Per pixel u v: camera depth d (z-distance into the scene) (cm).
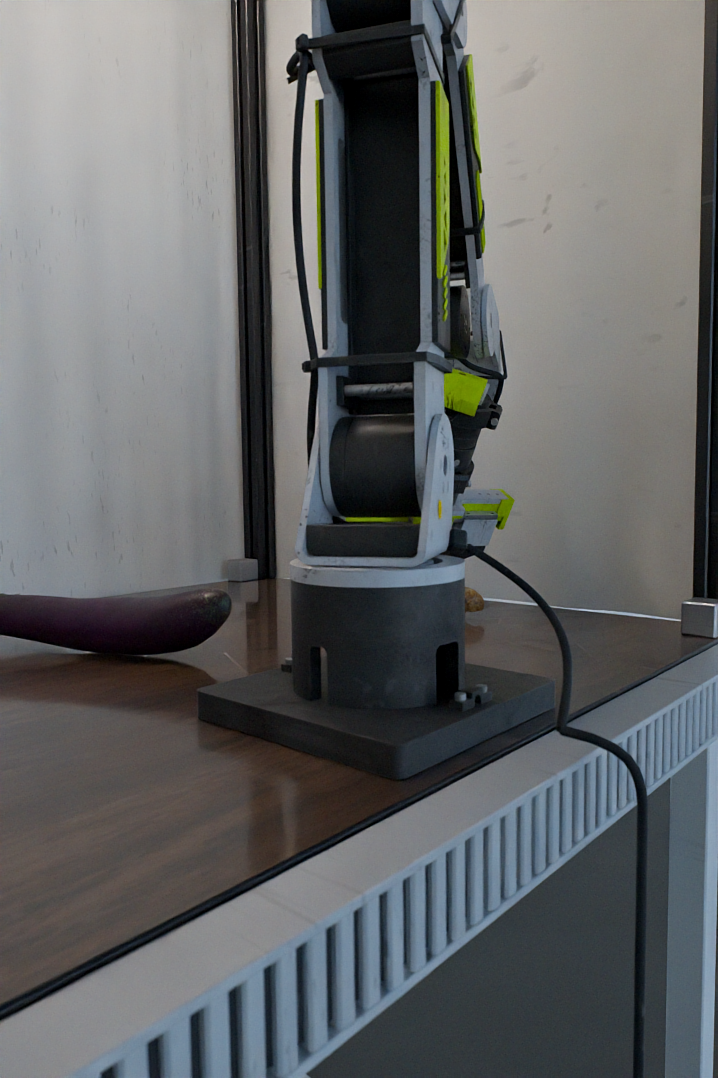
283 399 100.2
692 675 50.8
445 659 43.5
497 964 163.8
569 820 35.5
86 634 56.3
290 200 97.2
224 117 98.0
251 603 81.3
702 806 64.1
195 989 20.0
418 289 44.2
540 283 76.0
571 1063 135.9
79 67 83.1
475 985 157.1
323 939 23.3
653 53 67.6
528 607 76.5
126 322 88.8
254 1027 21.4
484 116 78.9
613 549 73.2
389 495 41.2
